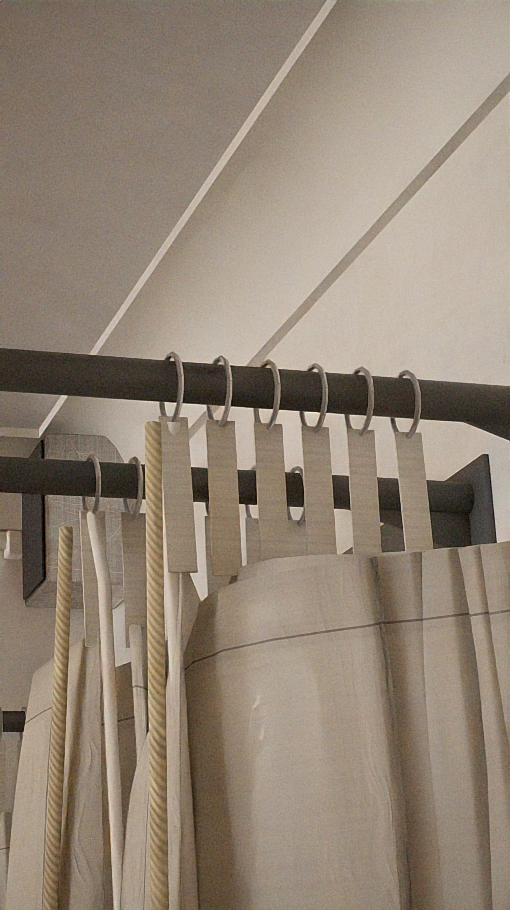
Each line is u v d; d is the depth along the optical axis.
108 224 1.750
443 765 0.986
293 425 1.723
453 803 0.980
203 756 1.027
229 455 1.076
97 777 1.184
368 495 1.097
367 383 1.099
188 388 1.071
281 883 0.980
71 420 2.245
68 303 1.929
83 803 1.185
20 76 1.479
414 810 0.982
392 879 0.965
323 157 1.571
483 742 0.987
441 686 0.997
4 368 1.036
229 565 1.055
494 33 1.318
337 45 1.432
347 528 1.578
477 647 1.001
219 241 1.759
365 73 1.455
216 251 1.778
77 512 2.207
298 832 0.983
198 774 1.026
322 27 1.407
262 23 1.420
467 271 1.376
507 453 1.295
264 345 1.781
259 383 1.084
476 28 1.335
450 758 0.986
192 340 1.941
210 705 1.033
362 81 1.465
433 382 1.127
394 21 1.388
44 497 2.208
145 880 1.023
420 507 1.106
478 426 1.137
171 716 1.027
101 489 1.246
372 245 1.560
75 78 1.486
